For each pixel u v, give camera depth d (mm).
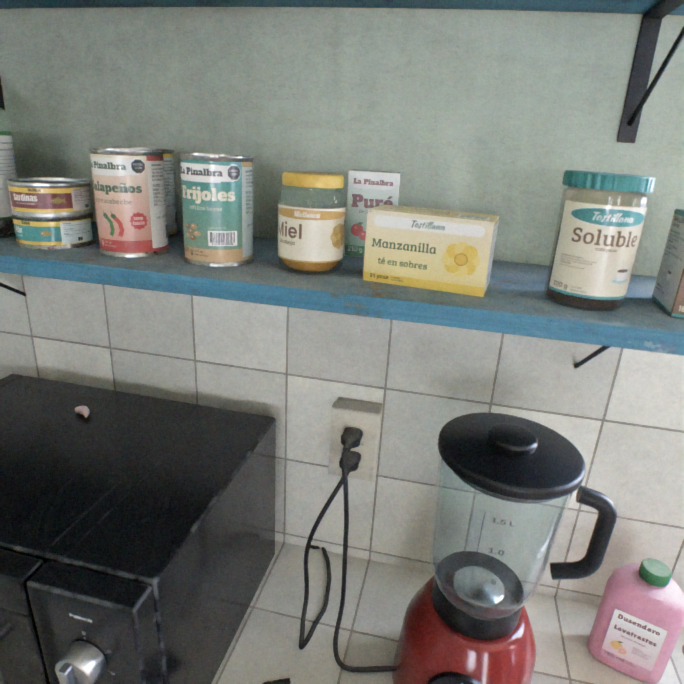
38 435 677
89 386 816
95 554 492
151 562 487
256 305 755
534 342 686
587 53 571
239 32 642
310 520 868
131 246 560
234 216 533
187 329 794
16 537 505
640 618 659
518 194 636
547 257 654
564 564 558
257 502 725
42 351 871
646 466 710
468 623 562
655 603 641
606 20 557
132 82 692
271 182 698
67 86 713
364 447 751
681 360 653
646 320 451
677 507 720
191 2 620
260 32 637
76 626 462
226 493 607
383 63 619
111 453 649
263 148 685
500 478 479
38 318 849
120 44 678
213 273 517
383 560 864
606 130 593
